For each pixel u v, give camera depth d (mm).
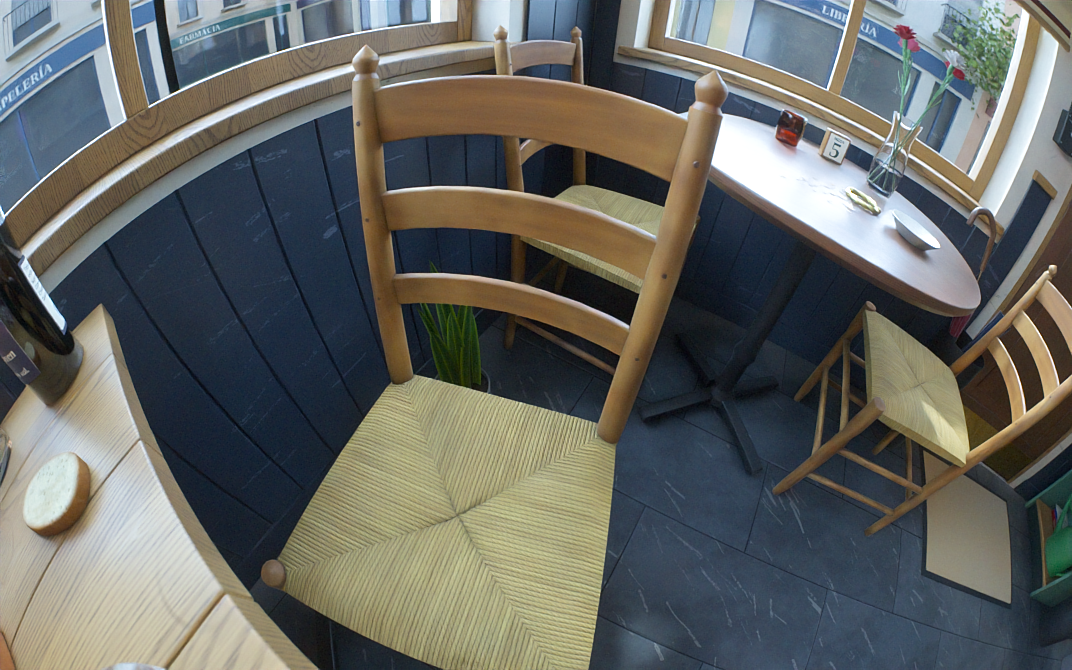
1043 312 535
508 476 490
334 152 502
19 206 127
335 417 781
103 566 96
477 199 382
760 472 977
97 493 121
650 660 658
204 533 149
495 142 855
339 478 452
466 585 390
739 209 1097
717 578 783
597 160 1253
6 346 87
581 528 440
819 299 1117
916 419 571
